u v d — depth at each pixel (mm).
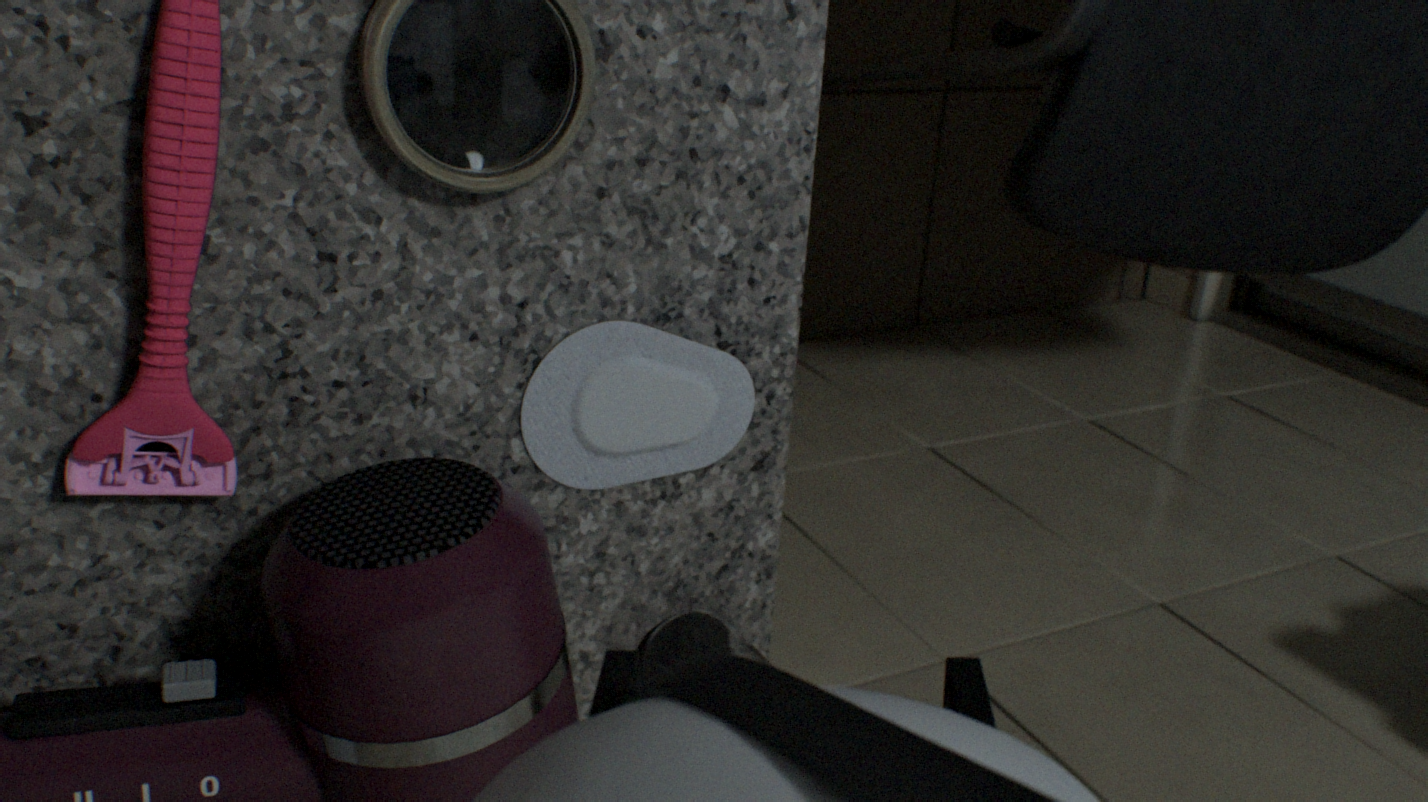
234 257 322
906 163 1435
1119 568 1006
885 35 1355
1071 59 888
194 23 286
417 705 311
